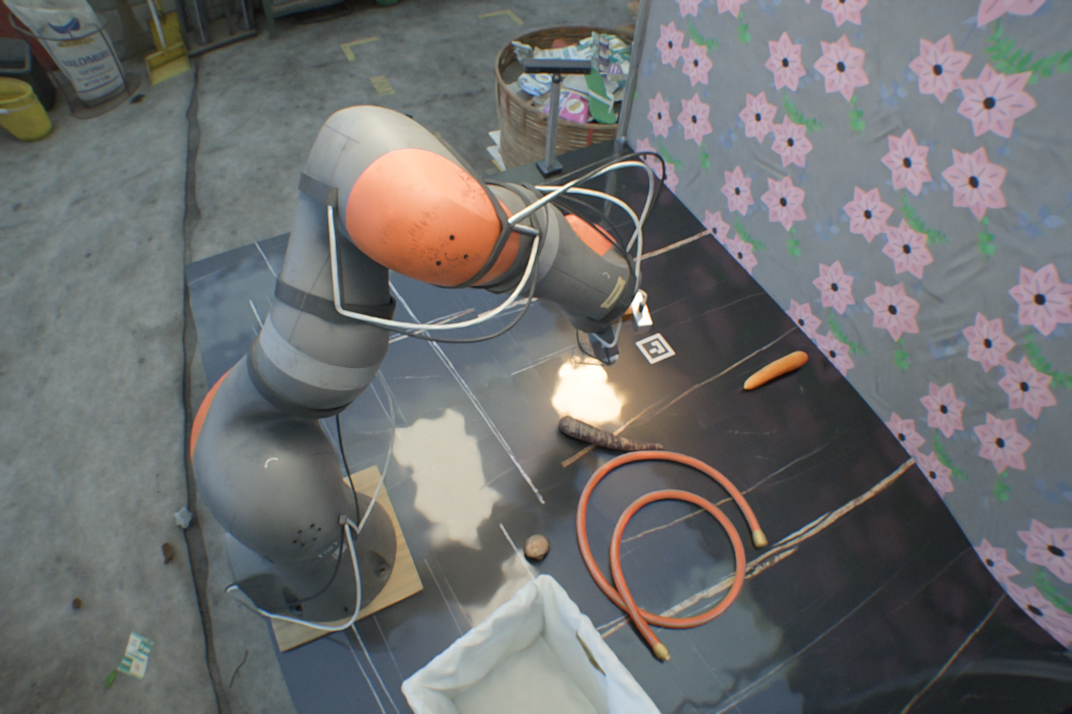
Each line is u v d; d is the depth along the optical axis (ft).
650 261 5.087
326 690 3.146
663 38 4.957
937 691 3.134
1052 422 2.900
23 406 6.881
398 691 3.168
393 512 3.709
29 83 10.431
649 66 5.270
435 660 2.671
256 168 9.602
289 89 10.964
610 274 2.728
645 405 4.260
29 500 6.159
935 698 3.112
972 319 3.268
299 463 2.382
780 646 3.353
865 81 3.377
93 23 9.897
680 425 4.176
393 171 1.753
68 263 8.354
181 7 11.831
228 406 2.332
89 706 5.023
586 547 3.608
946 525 3.776
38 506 6.127
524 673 3.197
